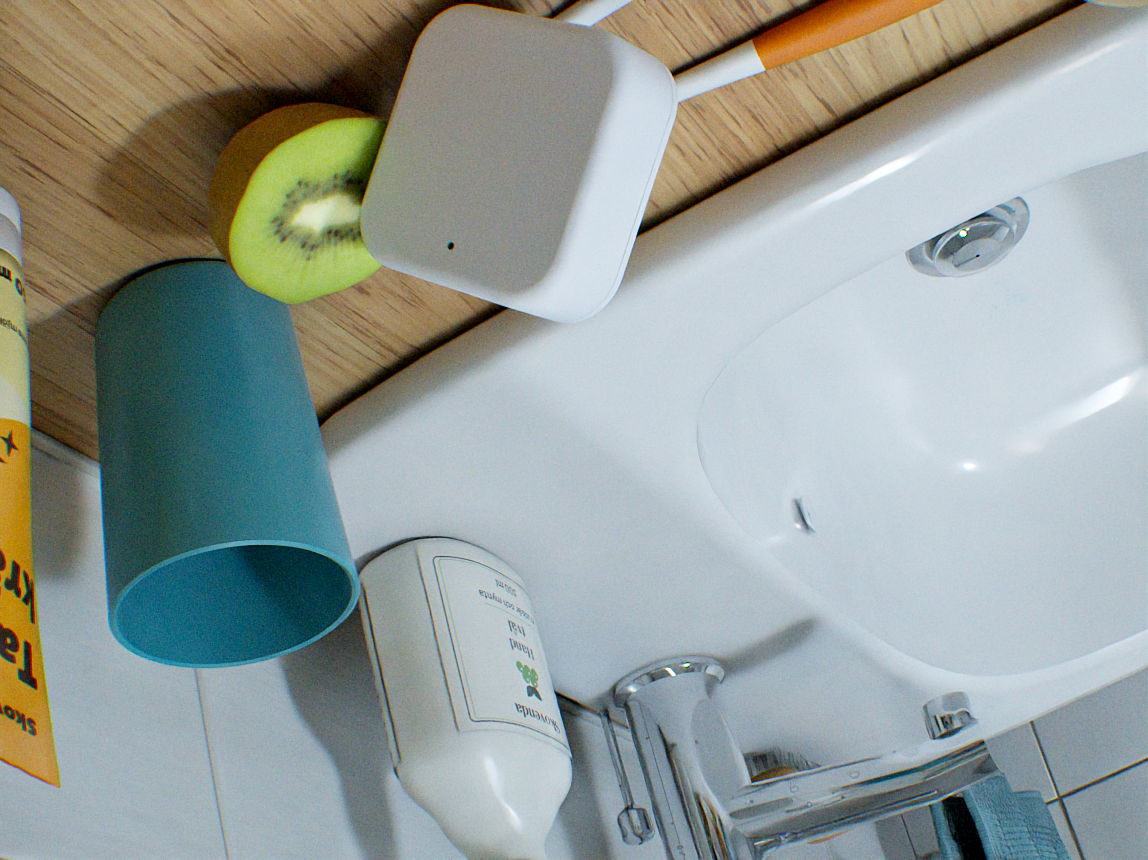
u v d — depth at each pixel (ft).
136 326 1.554
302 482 1.503
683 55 1.559
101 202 1.495
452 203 1.372
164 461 1.468
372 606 1.990
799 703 2.799
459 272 1.362
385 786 2.115
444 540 2.016
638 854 2.722
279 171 1.375
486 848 1.905
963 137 1.657
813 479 2.688
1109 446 3.092
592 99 1.314
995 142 1.677
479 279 1.351
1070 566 3.084
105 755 1.640
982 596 3.055
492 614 2.003
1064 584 3.078
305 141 1.378
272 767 1.906
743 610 2.435
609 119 1.307
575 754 2.681
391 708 1.931
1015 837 4.067
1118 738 5.214
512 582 2.091
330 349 1.784
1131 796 5.132
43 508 1.723
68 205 1.484
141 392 1.514
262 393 1.532
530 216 1.333
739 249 1.715
